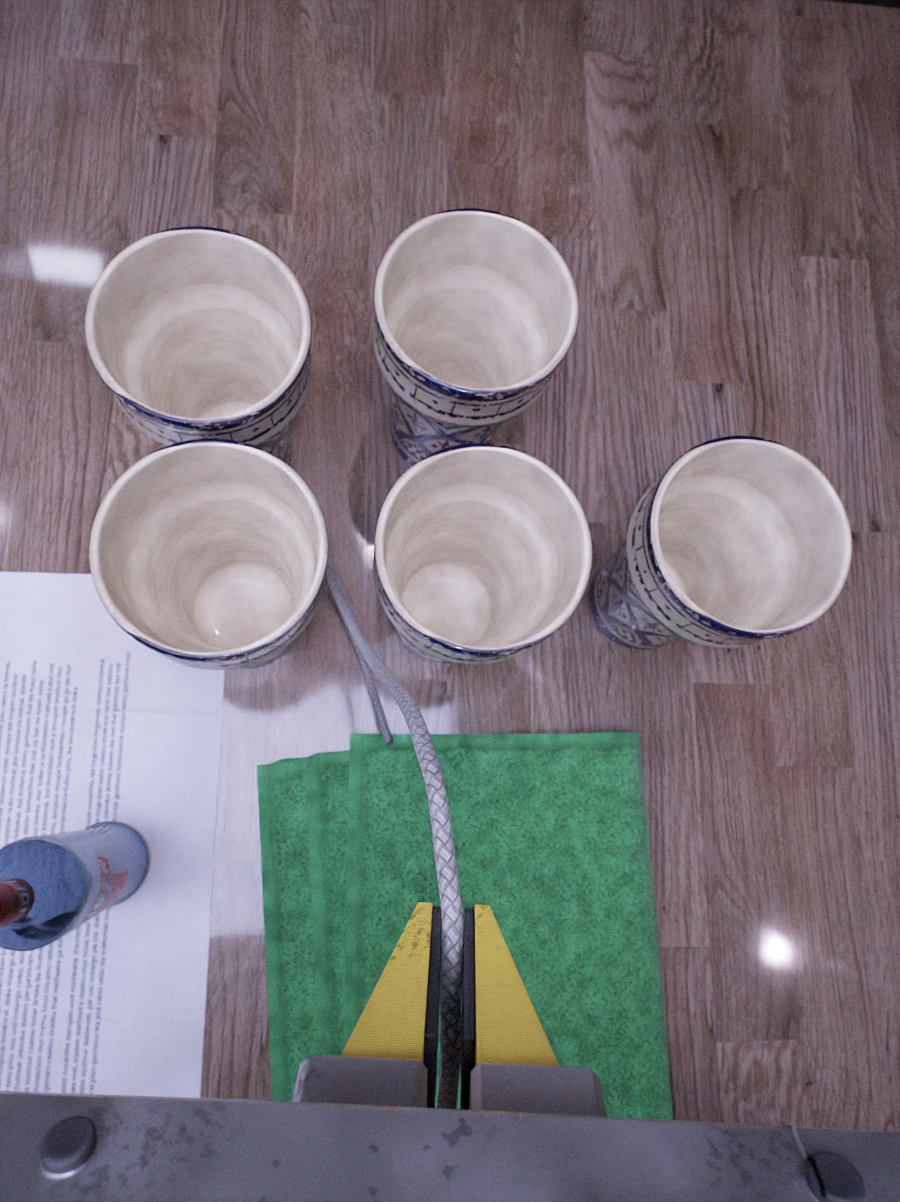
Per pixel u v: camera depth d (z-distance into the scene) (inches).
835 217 21.26
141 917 15.74
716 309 20.24
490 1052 4.99
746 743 18.01
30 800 15.93
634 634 16.77
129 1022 15.35
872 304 20.84
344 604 12.57
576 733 17.58
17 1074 14.96
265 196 19.31
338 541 17.79
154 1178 3.63
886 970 17.36
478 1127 3.88
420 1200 3.56
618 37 21.57
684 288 20.25
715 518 15.85
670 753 17.75
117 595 12.22
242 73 19.91
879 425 20.13
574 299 13.69
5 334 17.82
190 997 15.57
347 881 15.76
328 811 16.13
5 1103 3.96
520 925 15.99
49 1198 3.55
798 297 20.61
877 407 20.23
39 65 19.26
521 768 16.63
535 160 20.47
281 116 19.81
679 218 20.65
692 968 16.86
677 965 16.84
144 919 15.74
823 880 17.59
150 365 14.66
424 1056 5.28
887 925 17.57
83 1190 3.58
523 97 20.81
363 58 20.44
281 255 19.05
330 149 19.79
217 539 15.34
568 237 20.13
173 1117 3.90
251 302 14.54
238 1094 15.34
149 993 15.49
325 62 20.28
